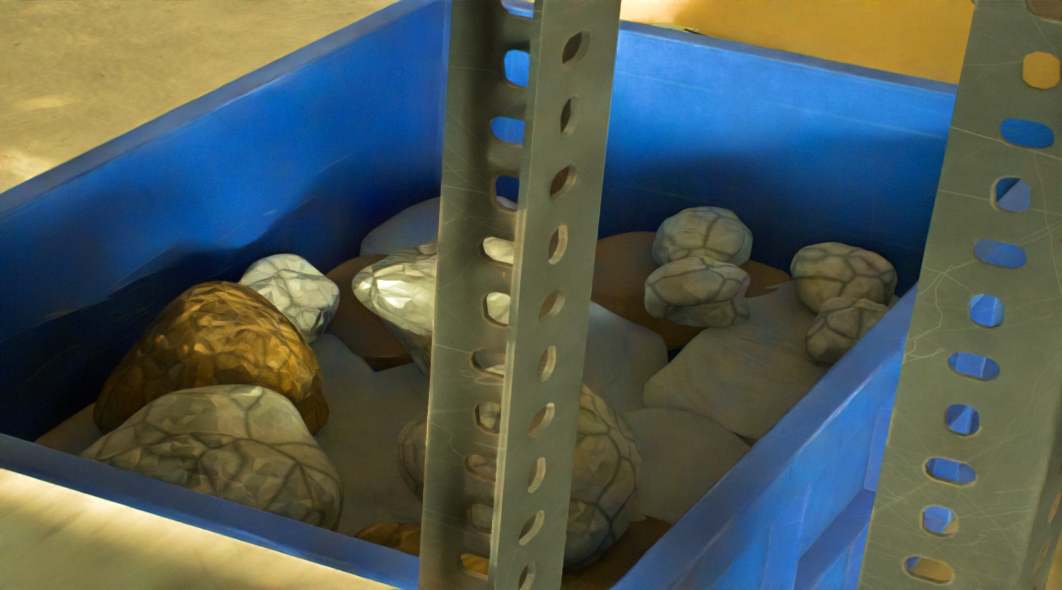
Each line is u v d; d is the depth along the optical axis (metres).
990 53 0.531
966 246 0.559
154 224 1.172
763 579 0.959
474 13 0.525
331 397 1.161
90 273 1.136
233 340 1.054
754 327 1.255
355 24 1.311
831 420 0.917
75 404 1.165
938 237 0.561
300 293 1.198
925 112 1.267
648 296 1.238
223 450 0.959
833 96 1.287
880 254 1.326
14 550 0.635
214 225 1.224
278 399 1.003
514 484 0.549
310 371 1.082
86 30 2.400
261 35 2.410
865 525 1.033
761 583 0.961
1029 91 0.531
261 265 1.214
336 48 1.275
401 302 1.110
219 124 1.194
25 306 1.097
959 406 1.138
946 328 0.573
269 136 1.242
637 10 1.787
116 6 2.471
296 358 1.074
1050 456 0.581
